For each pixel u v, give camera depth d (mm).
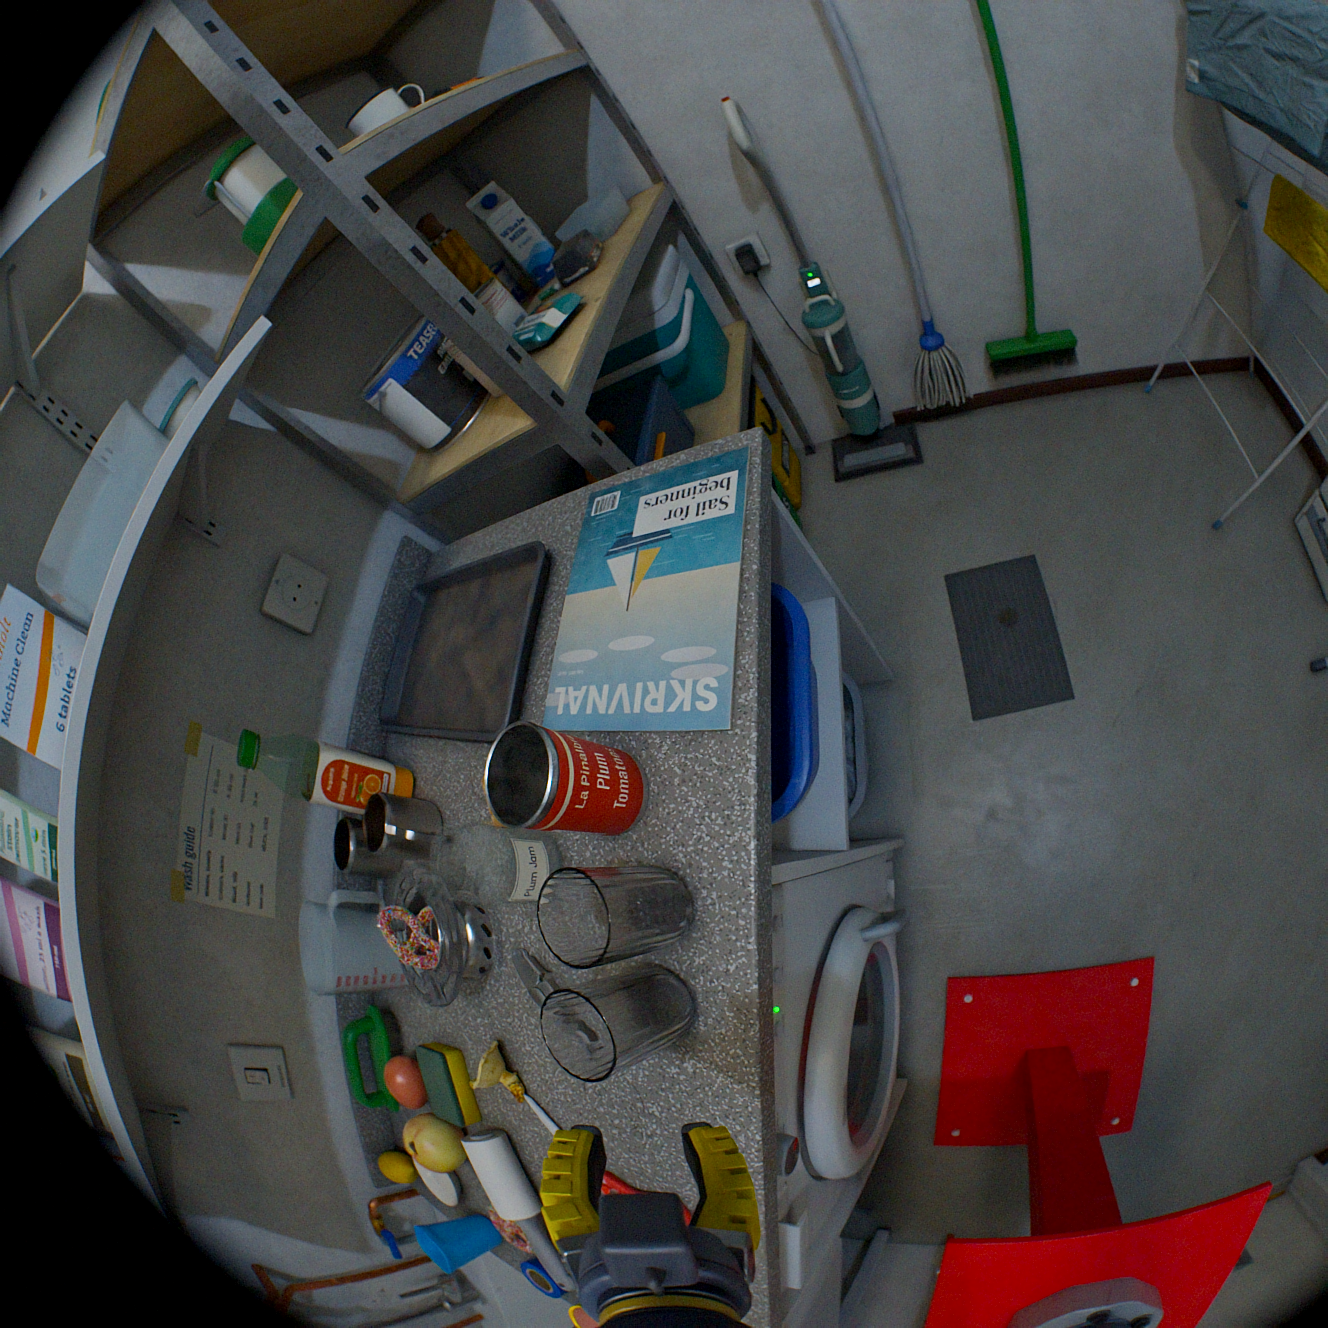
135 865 151
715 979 294
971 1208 549
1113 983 739
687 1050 273
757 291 1155
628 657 434
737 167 844
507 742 320
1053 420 1382
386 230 270
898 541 1416
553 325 587
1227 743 858
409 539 651
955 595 1282
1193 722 916
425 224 525
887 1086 581
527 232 682
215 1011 163
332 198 215
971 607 1252
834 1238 301
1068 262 1001
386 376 474
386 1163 212
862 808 1151
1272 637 888
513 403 560
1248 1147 318
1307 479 958
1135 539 1145
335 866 421
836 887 636
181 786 250
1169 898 780
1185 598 1032
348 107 389
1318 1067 341
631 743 402
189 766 268
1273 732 808
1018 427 1420
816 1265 244
